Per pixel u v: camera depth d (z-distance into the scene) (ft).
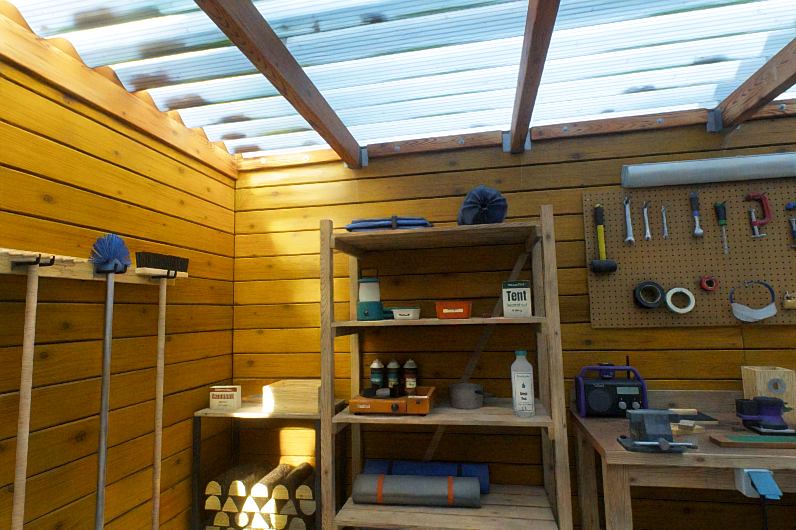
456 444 6.954
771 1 4.629
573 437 6.662
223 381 7.505
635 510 6.403
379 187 7.611
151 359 5.904
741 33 4.896
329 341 5.934
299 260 7.750
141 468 5.653
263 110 6.425
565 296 6.879
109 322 4.990
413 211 7.458
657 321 6.528
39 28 4.425
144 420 5.733
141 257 5.583
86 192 5.036
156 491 5.590
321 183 7.818
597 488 6.525
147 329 5.854
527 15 4.385
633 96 6.542
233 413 6.447
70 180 4.842
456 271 7.230
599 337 6.723
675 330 6.541
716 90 6.377
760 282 6.188
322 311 5.994
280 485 6.308
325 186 7.797
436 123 7.117
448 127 7.151
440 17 4.685
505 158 7.258
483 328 7.053
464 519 5.635
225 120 6.600
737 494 6.192
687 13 4.772
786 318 6.227
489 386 6.951
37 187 4.478
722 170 6.383
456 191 7.355
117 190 5.467
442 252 7.299
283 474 6.945
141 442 5.672
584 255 6.884
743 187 6.494
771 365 6.270
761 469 4.447
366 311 6.199
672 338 6.537
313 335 7.564
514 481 6.744
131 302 5.622
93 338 5.047
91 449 4.952
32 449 4.313
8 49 4.189
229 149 7.807
